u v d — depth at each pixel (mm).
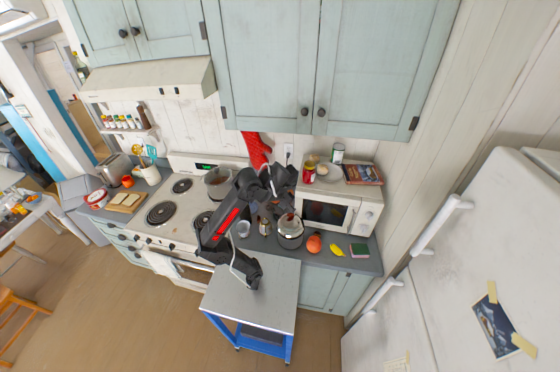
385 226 924
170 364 1280
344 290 1139
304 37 621
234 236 1070
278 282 838
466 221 391
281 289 814
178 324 1486
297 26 612
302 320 1496
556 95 309
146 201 1311
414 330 525
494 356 274
